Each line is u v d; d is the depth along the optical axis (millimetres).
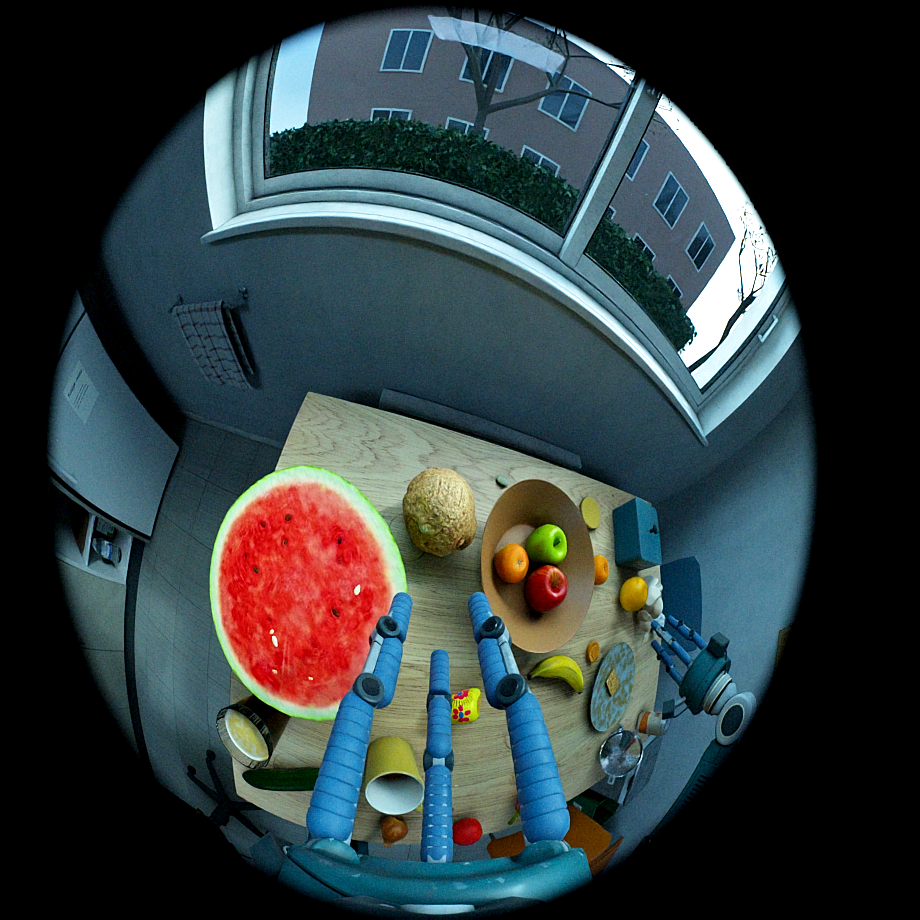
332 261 370
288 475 235
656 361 449
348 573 210
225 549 185
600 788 328
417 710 267
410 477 425
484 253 315
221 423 982
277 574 193
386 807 129
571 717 286
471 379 600
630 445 660
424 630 326
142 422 513
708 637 369
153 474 636
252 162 190
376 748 206
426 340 522
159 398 832
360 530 229
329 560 211
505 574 352
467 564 386
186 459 888
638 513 429
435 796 56
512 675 79
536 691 309
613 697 305
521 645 280
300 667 162
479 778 218
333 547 217
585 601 332
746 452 356
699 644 145
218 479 930
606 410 571
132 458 459
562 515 413
